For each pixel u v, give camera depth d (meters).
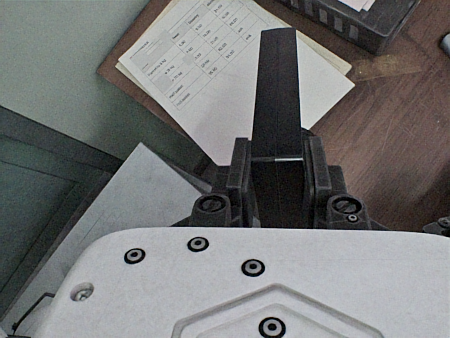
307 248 0.086
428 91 0.496
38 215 0.922
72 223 1.065
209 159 1.317
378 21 0.525
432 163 0.481
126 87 0.617
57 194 0.935
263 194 0.162
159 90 0.592
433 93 0.494
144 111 0.835
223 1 0.590
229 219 0.125
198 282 0.080
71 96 0.635
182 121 0.573
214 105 0.565
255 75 0.557
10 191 0.796
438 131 0.485
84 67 0.618
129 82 0.617
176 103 0.581
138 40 0.616
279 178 0.153
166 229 0.096
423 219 0.472
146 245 0.092
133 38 0.630
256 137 0.157
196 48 0.589
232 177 0.136
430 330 0.066
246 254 0.086
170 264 0.086
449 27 0.502
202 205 0.131
